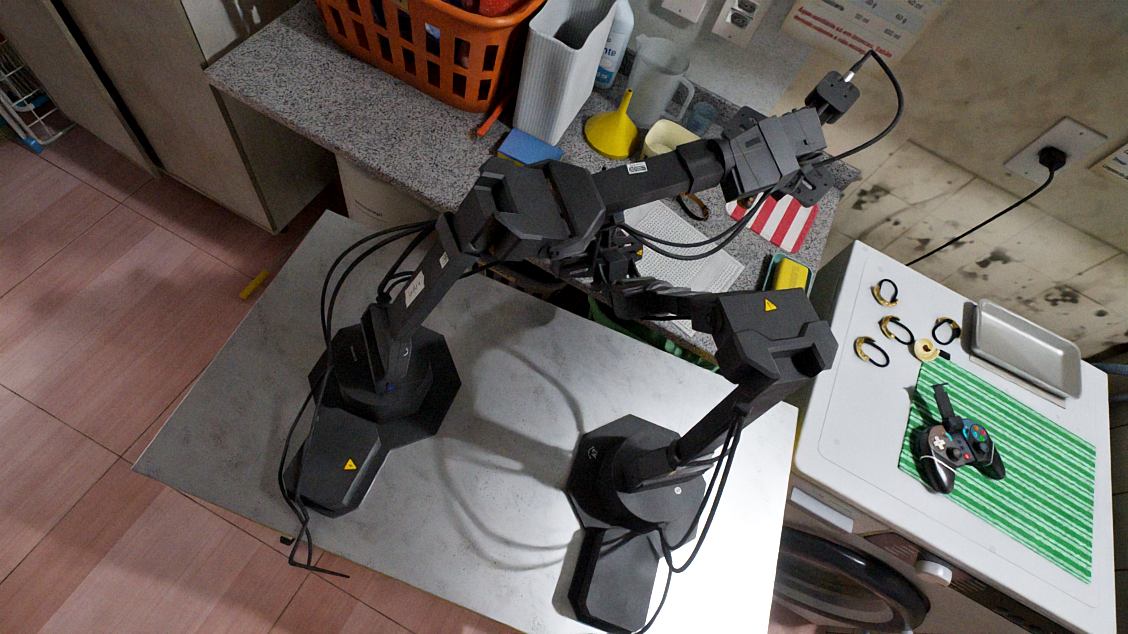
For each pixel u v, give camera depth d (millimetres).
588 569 760
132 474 1485
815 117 587
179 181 1897
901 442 1009
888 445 1001
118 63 1374
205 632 1366
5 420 1482
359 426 751
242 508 728
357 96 1079
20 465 1444
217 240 1829
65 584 1354
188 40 1157
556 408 874
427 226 572
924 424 1032
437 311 908
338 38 1111
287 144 1604
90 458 1482
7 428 1475
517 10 922
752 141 574
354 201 1462
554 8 1023
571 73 956
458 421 835
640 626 710
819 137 587
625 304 693
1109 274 1112
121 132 1614
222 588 1412
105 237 1759
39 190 1785
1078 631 933
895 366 1084
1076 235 1084
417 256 946
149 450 736
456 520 773
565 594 758
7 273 1651
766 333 479
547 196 561
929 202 1169
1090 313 1195
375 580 1487
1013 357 1147
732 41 1091
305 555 1481
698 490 851
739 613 792
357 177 1354
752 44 1089
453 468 803
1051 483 1029
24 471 1440
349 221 950
